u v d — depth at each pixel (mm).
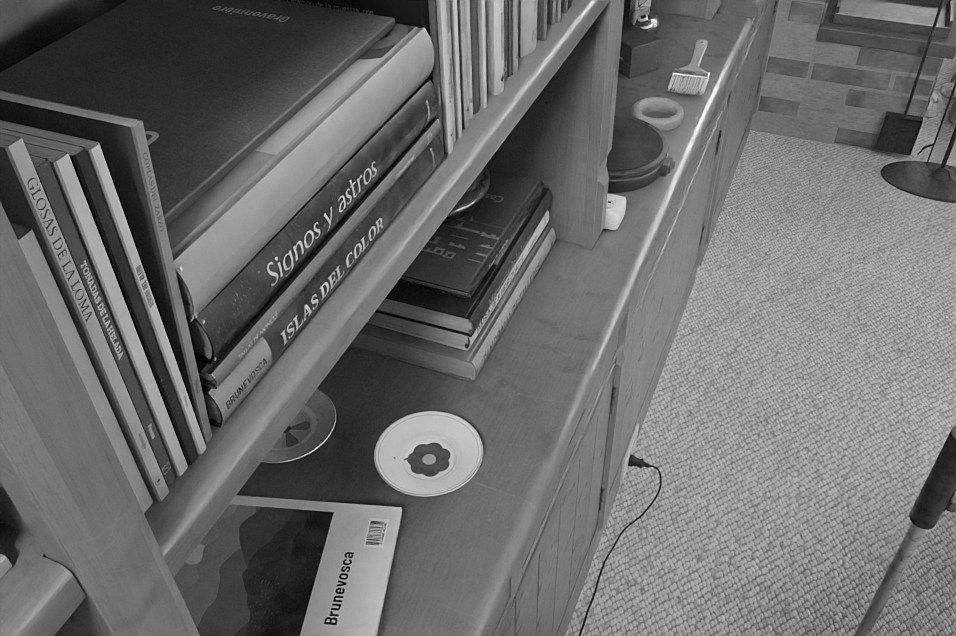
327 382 1148
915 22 2777
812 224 2677
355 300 636
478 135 804
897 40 2722
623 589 1770
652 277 1627
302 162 558
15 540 424
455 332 1105
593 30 1129
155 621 472
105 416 449
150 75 620
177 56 642
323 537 934
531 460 1043
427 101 705
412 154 703
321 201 592
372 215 665
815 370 2215
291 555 918
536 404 1110
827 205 2749
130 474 479
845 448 2026
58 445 372
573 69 1174
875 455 2009
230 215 505
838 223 2677
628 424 1835
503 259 1166
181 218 500
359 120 610
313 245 592
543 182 1280
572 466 1305
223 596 884
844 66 2843
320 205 591
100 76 621
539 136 1261
